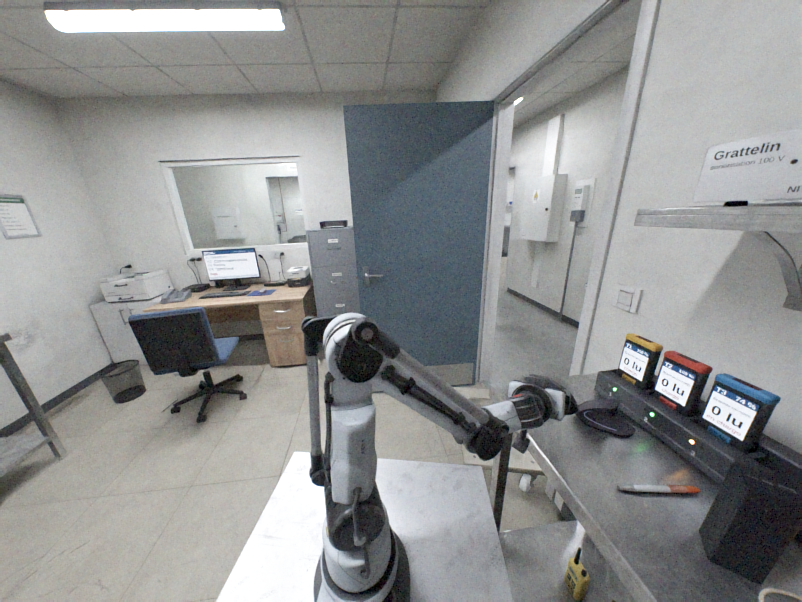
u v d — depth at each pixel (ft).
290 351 8.330
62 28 4.650
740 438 1.575
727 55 1.912
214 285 9.817
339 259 7.938
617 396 2.221
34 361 6.811
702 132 2.090
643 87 2.489
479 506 1.803
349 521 1.074
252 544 1.655
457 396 0.978
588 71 7.822
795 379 1.716
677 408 1.902
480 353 7.023
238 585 1.469
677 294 2.349
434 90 8.554
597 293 3.138
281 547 1.632
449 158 5.359
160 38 5.495
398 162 5.327
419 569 1.498
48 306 7.210
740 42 1.841
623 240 2.802
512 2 4.329
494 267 6.306
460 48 6.409
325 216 9.437
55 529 4.204
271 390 7.420
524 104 10.133
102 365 8.559
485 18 5.204
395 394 1.044
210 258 8.863
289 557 1.582
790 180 1.106
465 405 1.002
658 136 2.399
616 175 2.777
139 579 3.559
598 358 3.224
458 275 6.148
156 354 5.641
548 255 11.496
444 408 1.097
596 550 3.109
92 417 6.700
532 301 12.814
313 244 7.730
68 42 5.437
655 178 2.452
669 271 2.397
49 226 7.372
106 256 8.975
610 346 3.050
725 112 1.949
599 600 2.711
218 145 8.458
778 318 1.771
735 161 1.266
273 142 8.579
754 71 1.788
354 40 5.914
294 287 8.986
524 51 4.134
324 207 9.341
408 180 5.443
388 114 5.054
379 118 5.066
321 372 8.159
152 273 8.629
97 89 7.351
